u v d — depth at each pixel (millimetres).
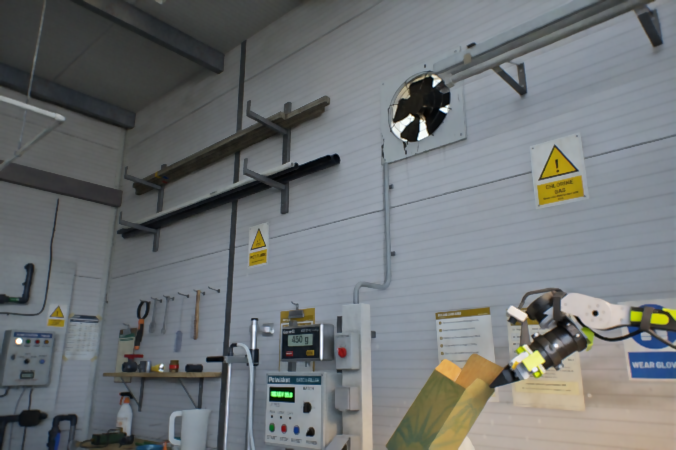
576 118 1643
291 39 2791
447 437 963
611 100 1582
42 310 3321
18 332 3095
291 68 2737
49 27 3007
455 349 1760
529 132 1742
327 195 2349
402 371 1888
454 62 1546
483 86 1902
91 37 3093
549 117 1705
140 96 3749
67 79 3537
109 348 3490
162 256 3261
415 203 2003
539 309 1014
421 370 1835
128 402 3063
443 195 1923
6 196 3340
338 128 2391
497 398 1629
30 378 3098
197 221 3064
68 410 3379
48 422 3243
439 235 1899
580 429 1456
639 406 1373
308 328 1879
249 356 2158
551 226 1626
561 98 1690
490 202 1786
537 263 1632
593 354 1471
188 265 3032
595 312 963
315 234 2350
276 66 2835
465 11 2030
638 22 1576
